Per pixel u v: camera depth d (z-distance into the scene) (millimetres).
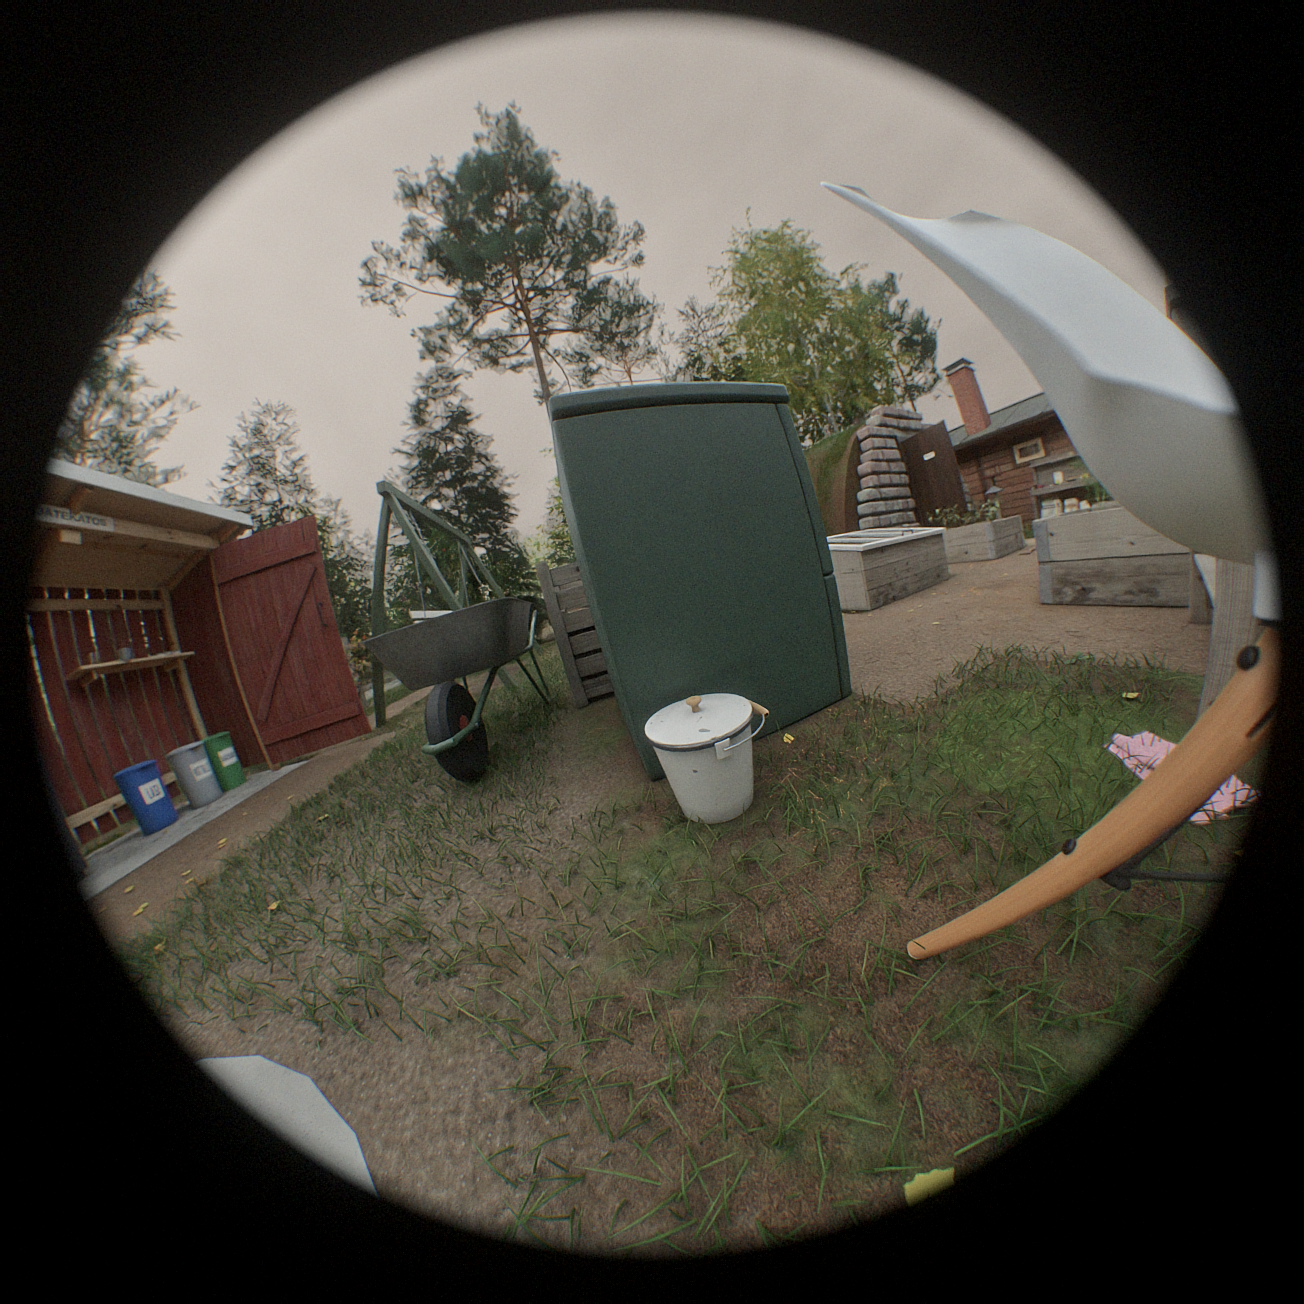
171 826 669
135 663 773
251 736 1425
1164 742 205
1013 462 4093
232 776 1195
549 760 1021
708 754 519
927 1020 142
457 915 404
